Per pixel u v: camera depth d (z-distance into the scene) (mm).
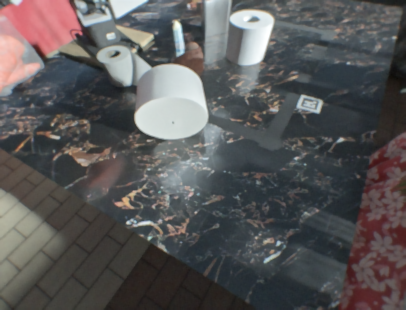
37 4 1793
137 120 359
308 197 348
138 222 335
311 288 278
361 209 720
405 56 1532
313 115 450
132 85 529
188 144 419
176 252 309
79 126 457
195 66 498
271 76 529
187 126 391
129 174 385
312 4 747
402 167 653
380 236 579
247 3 772
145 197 359
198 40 639
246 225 326
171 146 418
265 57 576
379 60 550
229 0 571
